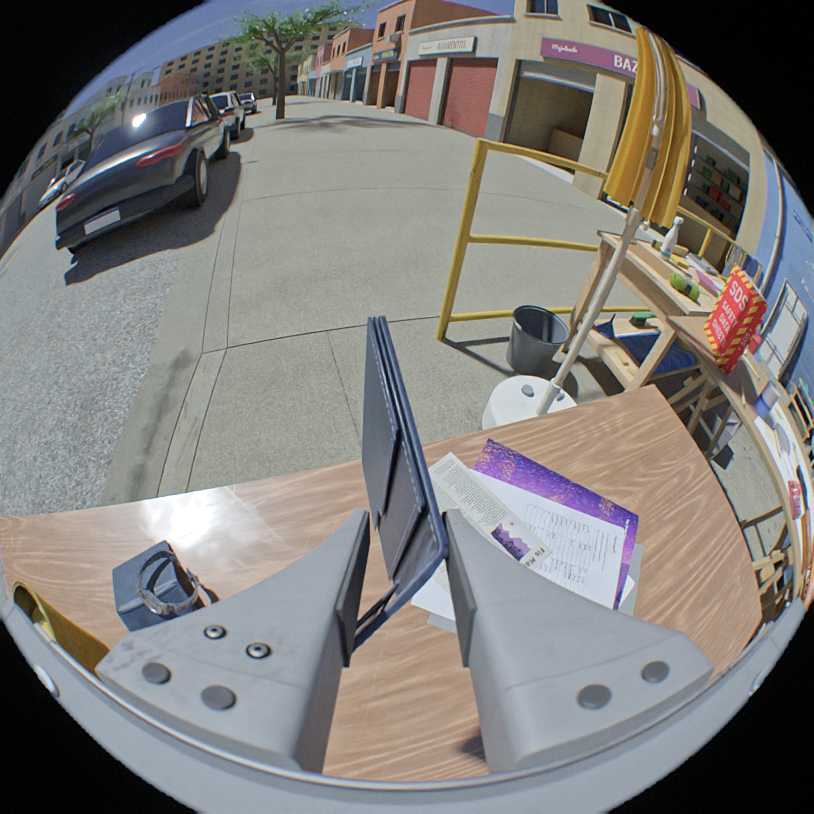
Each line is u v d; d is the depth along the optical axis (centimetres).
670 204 63.9
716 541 47.1
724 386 77.2
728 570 42.6
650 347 169.7
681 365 162.8
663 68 28.3
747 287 66.8
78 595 30.3
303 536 44.6
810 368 177.2
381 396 12.2
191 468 122.6
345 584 6.2
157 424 131.9
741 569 42.2
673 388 186.6
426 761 26.5
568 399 148.3
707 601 39.2
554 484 53.4
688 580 42.5
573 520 49.4
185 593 33.8
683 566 44.3
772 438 66.8
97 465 114.0
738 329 72.7
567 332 161.1
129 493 110.4
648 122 49.3
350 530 8.7
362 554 8.3
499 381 168.7
